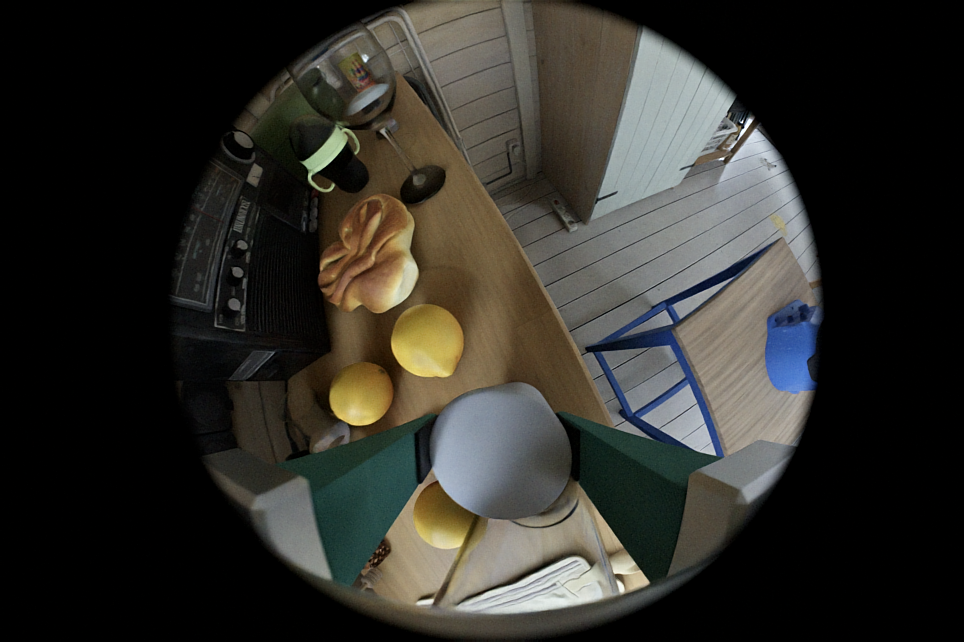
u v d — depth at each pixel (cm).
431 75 50.7
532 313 19.6
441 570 15.9
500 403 8.1
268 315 16.3
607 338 87.8
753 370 24.6
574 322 104.9
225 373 13.9
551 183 122.4
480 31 41.6
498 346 19.7
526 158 108.4
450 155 25.9
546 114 80.5
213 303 10.5
